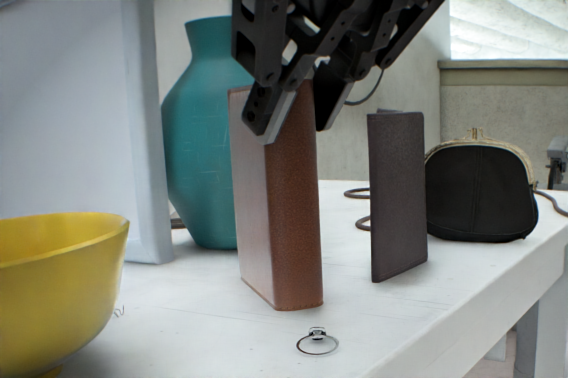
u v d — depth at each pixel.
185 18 1.230
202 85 0.498
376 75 2.113
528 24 9.861
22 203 0.600
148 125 0.484
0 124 0.584
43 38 0.519
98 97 0.506
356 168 2.160
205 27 0.497
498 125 2.582
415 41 2.404
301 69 0.314
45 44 0.520
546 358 0.863
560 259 0.789
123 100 0.493
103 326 0.298
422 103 2.529
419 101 2.503
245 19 0.277
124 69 0.483
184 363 0.318
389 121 0.416
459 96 2.619
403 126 0.432
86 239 0.345
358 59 0.340
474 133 0.533
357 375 0.296
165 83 1.221
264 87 0.325
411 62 2.399
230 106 0.419
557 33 11.647
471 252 0.517
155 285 0.460
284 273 0.382
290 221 0.373
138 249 0.523
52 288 0.252
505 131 2.576
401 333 0.346
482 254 0.510
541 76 2.435
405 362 0.332
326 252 0.533
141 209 0.507
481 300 0.423
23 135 0.570
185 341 0.347
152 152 0.493
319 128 0.378
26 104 0.555
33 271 0.242
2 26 0.542
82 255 0.259
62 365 0.315
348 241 0.571
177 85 0.515
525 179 0.527
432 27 2.518
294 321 0.371
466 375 2.190
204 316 0.387
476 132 0.531
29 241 0.354
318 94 0.368
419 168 0.462
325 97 0.366
